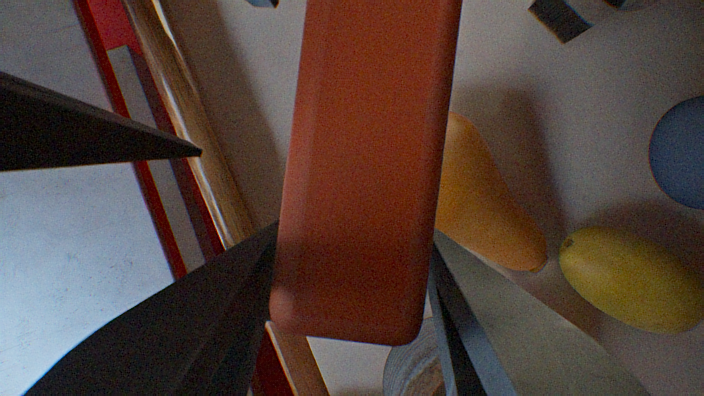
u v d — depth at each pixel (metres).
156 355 0.081
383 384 0.311
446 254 0.119
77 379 0.075
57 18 0.443
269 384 1.057
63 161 0.083
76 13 0.445
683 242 0.335
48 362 0.445
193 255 0.942
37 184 0.443
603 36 0.329
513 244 0.287
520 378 0.079
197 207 1.028
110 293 0.449
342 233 0.116
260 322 0.122
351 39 0.116
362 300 0.116
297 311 0.116
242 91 0.309
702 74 0.335
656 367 0.335
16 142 0.077
